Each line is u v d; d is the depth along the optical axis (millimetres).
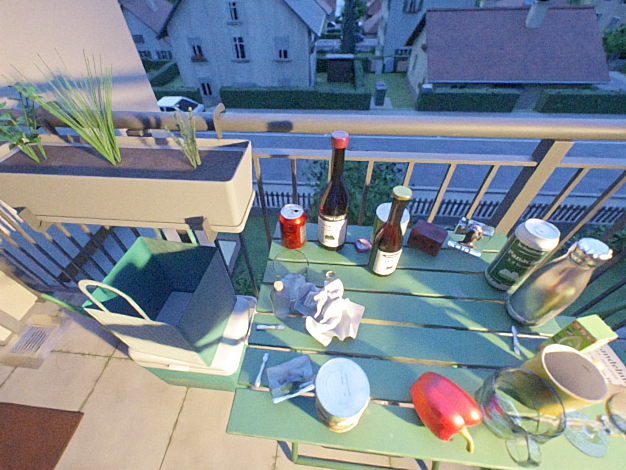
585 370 418
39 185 582
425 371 493
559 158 607
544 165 622
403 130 598
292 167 713
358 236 735
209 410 1070
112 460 972
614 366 727
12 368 1201
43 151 633
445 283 624
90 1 1656
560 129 564
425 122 587
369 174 704
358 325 549
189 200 570
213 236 639
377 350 521
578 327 441
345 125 605
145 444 1001
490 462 403
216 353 893
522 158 638
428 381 429
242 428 440
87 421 1056
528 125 568
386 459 954
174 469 950
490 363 500
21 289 1364
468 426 434
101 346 1259
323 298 543
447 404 398
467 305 583
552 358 451
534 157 637
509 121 572
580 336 440
